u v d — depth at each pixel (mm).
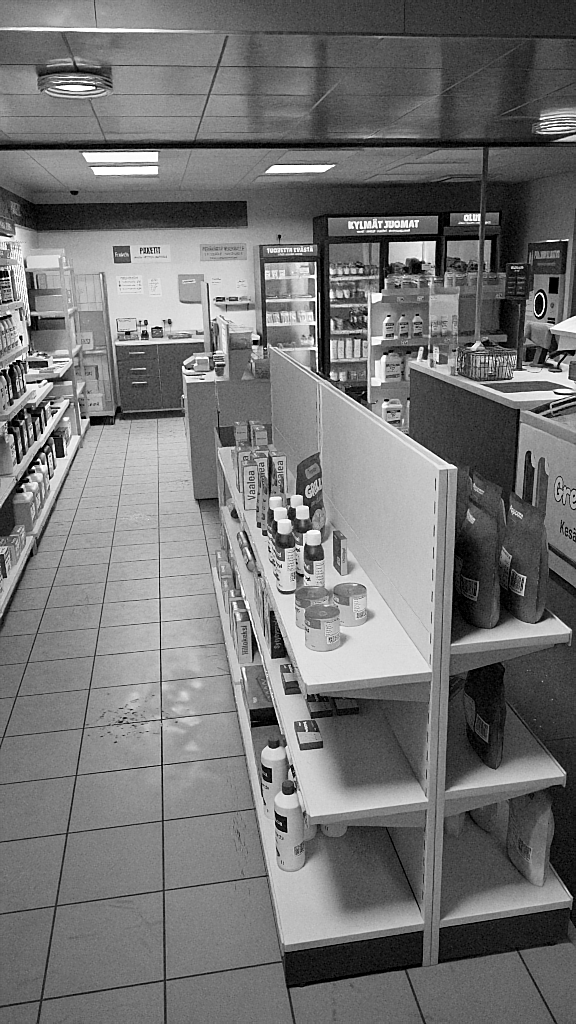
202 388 5681
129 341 8858
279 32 2926
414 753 1925
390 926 1933
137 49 3089
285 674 2321
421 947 1961
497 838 2215
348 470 2409
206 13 2872
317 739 2039
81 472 6866
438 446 5820
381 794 1857
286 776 2286
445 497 1606
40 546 5064
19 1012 1891
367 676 1712
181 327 9448
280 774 2266
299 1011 1874
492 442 4843
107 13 2821
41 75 3461
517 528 1813
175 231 9116
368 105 4340
